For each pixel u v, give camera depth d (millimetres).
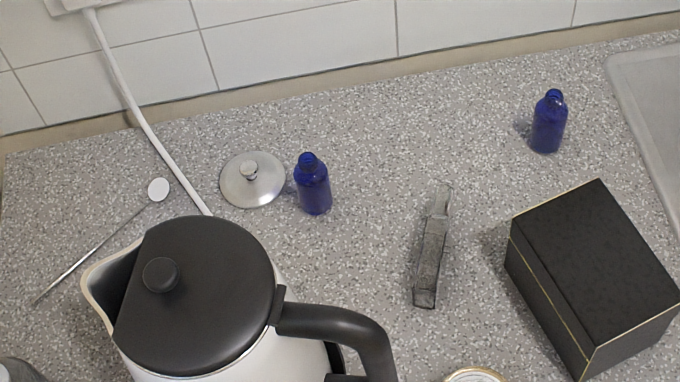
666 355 715
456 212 813
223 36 849
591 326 639
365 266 791
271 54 884
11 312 798
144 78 881
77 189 869
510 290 764
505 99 880
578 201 699
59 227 846
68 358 767
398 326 756
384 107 888
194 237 568
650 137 835
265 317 536
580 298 653
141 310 542
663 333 703
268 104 905
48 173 884
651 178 812
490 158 842
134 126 958
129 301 548
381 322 760
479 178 831
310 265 797
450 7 867
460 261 785
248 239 566
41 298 804
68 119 915
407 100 891
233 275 549
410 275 782
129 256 584
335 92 905
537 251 678
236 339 528
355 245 804
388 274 785
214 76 898
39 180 880
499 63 906
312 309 549
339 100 899
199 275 550
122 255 579
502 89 887
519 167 834
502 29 909
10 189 878
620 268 663
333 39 880
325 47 889
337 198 834
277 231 820
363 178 844
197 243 564
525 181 824
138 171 874
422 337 748
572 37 951
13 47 807
